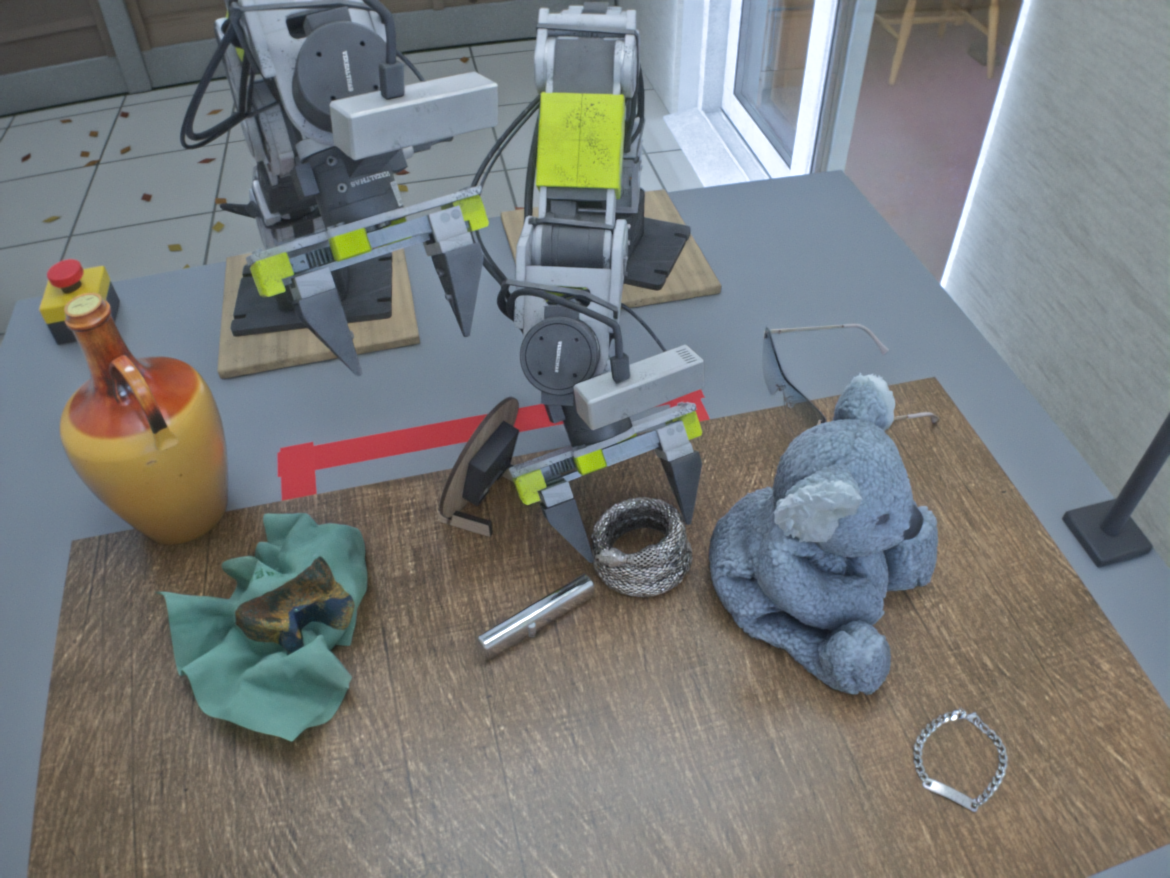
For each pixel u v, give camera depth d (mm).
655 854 601
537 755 652
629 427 736
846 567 715
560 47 702
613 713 675
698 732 664
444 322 1001
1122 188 1063
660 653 711
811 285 1042
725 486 830
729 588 709
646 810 623
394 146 463
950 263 1641
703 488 829
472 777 641
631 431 735
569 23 698
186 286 1058
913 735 658
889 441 624
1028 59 1189
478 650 714
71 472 850
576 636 722
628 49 692
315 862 596
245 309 988
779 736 660
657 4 2905
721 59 2807
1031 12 1161
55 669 698
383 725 669
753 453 858
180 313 1022
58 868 585
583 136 701
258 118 705
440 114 469
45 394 929
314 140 533
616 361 599
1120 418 1141
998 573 758
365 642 719
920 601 740
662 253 1050
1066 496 818
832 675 664
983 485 827
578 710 677
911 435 873
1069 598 738
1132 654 698
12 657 705
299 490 832
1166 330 1033
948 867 588
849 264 1071
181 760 646
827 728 664
